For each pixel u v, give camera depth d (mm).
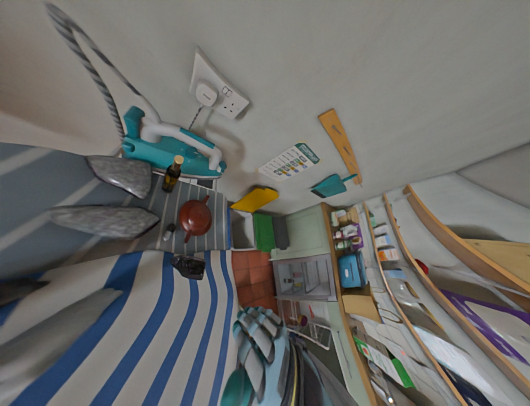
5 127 386
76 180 222
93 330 197
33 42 265
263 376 173
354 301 927
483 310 872
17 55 280
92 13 232
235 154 575
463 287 990
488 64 383
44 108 339
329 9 228
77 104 323
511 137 744
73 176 222
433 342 929
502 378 942
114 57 257
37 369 135
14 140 414
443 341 915
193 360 248
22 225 196
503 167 921
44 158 219
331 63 278
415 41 291
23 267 189
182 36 230
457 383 914
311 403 238
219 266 361
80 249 204
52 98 321
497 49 362
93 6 228
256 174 752
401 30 272
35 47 268
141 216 223
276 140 538
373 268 1298
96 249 209
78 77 287
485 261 853
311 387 246
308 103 384
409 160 778
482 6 294
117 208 214
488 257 861
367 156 697
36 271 191
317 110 413
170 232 270
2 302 164
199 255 324
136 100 303
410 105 413
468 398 890
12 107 346
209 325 273
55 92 312
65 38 197
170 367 231
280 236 1303
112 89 292
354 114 425
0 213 194
